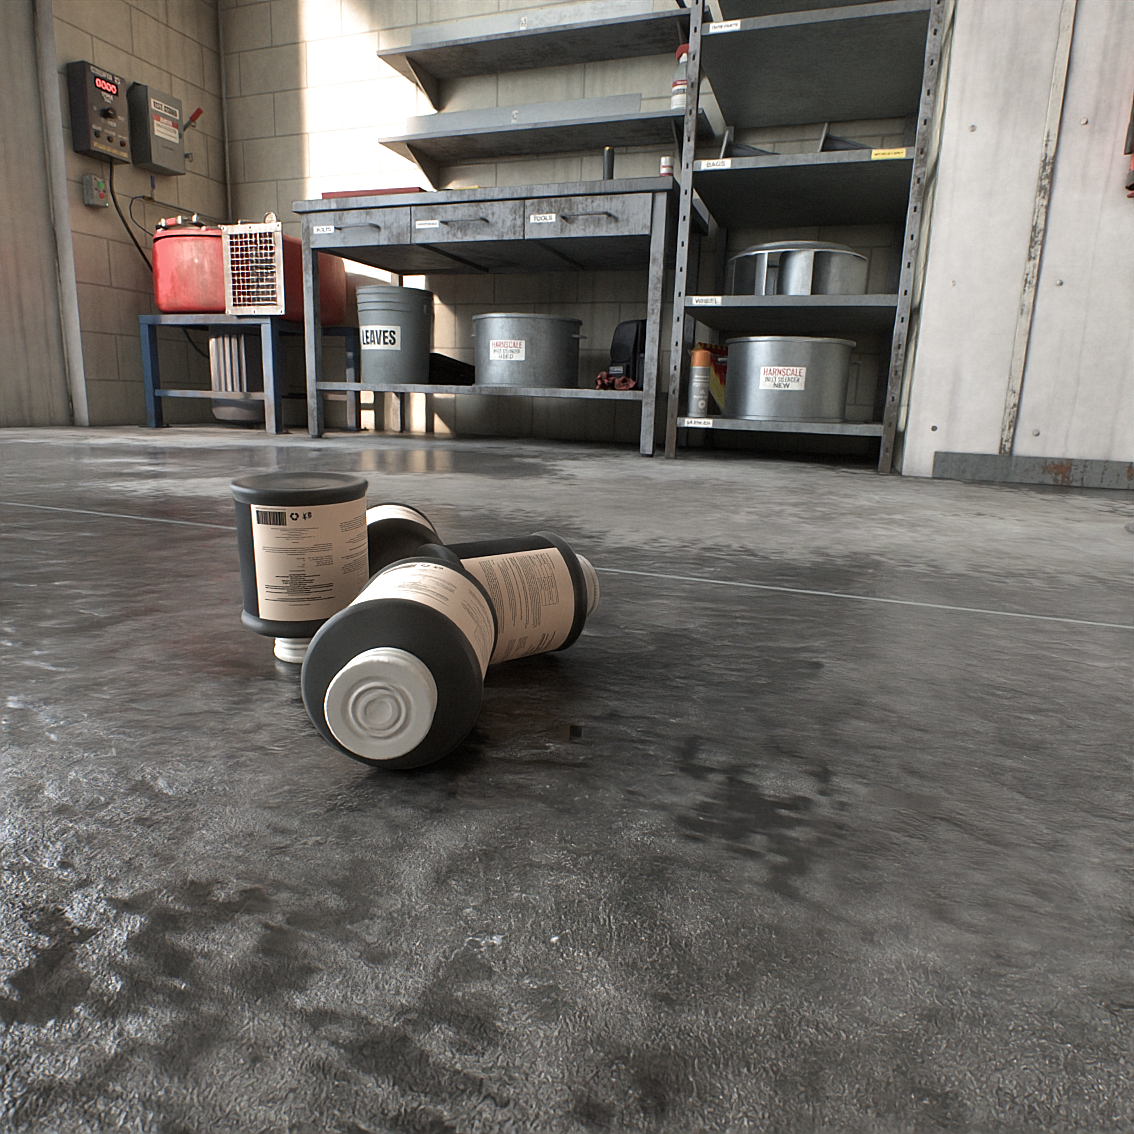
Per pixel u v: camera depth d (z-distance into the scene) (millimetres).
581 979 245
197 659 522
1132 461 2008
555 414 3478
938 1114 201
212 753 388
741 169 2255
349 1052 215
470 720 370
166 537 936
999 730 449
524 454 2482
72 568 764
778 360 2392
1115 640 639
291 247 2979
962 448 2140
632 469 2076
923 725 453
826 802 361
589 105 2923
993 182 1993
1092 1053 222
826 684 516
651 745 416
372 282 3664
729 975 249
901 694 502
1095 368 1997
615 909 280
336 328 3582
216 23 3667
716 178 2355
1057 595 793
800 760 404
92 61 3097
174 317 3189
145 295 3463
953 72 1977
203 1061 210
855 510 1402
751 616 676
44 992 231
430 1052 216
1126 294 1941
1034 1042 225
